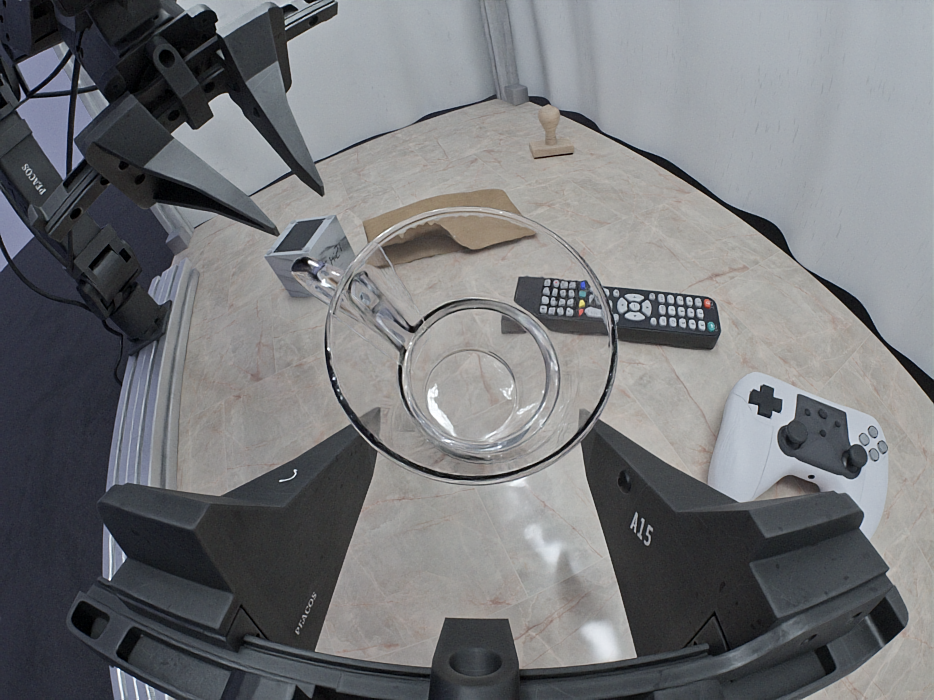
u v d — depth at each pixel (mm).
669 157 488
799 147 288
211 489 310
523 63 688
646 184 461
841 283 298
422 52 662
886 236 225
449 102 759
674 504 69
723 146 373
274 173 719
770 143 318
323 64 596
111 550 240
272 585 64
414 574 242
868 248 251
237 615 51
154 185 133
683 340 297
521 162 547
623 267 377
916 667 87
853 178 228
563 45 553
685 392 282
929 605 109
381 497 282
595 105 568
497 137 621
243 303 473
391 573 245
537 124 632
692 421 267
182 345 436
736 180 382
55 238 103
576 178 494
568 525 244
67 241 271
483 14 602
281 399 359
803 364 267
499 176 531
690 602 57
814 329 283
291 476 82
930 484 162
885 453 166
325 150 723
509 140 605
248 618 54
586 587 215
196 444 346
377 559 252
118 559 232
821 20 175
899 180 187
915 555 139
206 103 125
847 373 248
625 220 422
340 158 707
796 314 297
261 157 680
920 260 188
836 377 249
